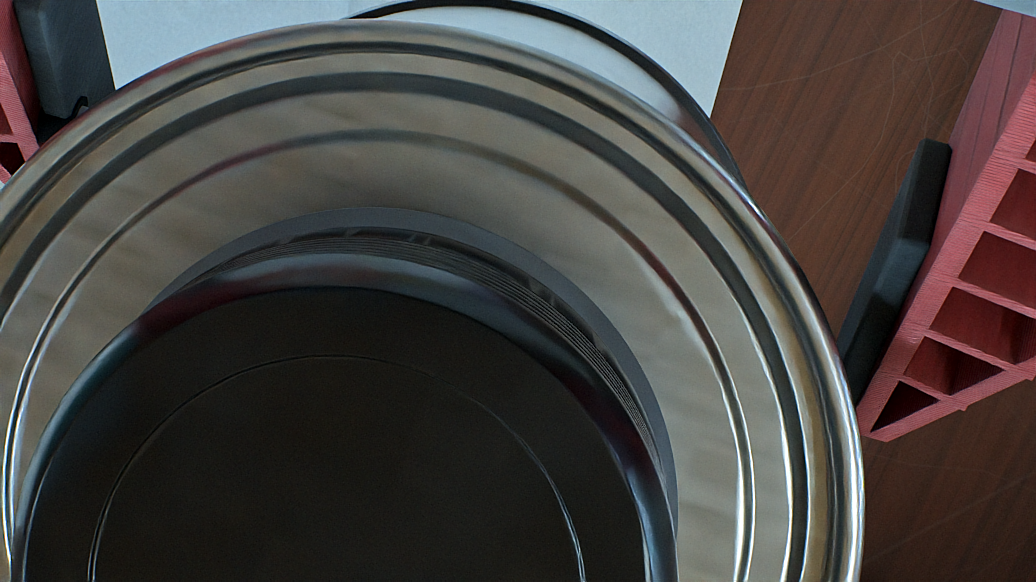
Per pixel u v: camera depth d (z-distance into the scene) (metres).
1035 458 0.387
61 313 0.163
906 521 0.380
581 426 0.139
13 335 0.164
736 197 0.159
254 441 0.140
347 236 0.151
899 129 0.351
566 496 0.140
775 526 0.164
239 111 0.162
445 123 0.161
